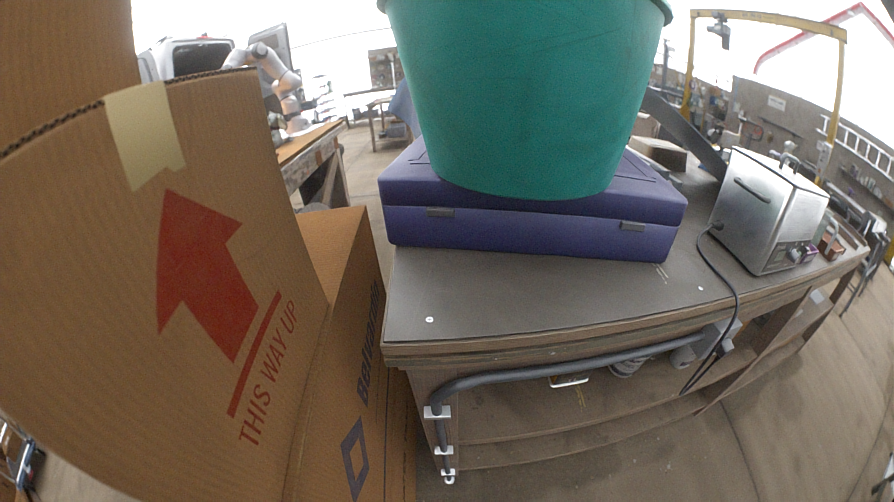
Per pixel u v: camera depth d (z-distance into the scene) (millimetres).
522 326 308
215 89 146
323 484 239
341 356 382
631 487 711
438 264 406
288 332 263
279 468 189
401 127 4111
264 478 164
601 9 144
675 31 4974
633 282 346
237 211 192
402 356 326
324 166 1797
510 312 326
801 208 213
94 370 57
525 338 302
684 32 4900
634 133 951
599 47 169
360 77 6499
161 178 110
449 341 304
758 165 269
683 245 406
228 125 170
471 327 313
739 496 462
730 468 588
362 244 571
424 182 372
